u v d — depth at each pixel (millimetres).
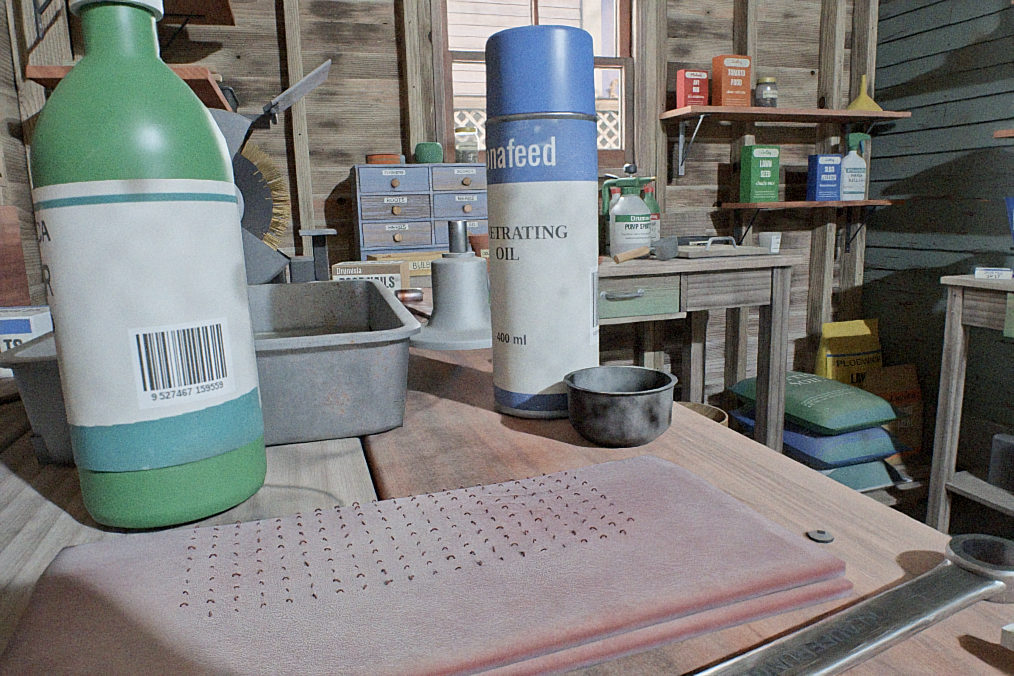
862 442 2196
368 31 2157
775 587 201
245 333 283
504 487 283
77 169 237
